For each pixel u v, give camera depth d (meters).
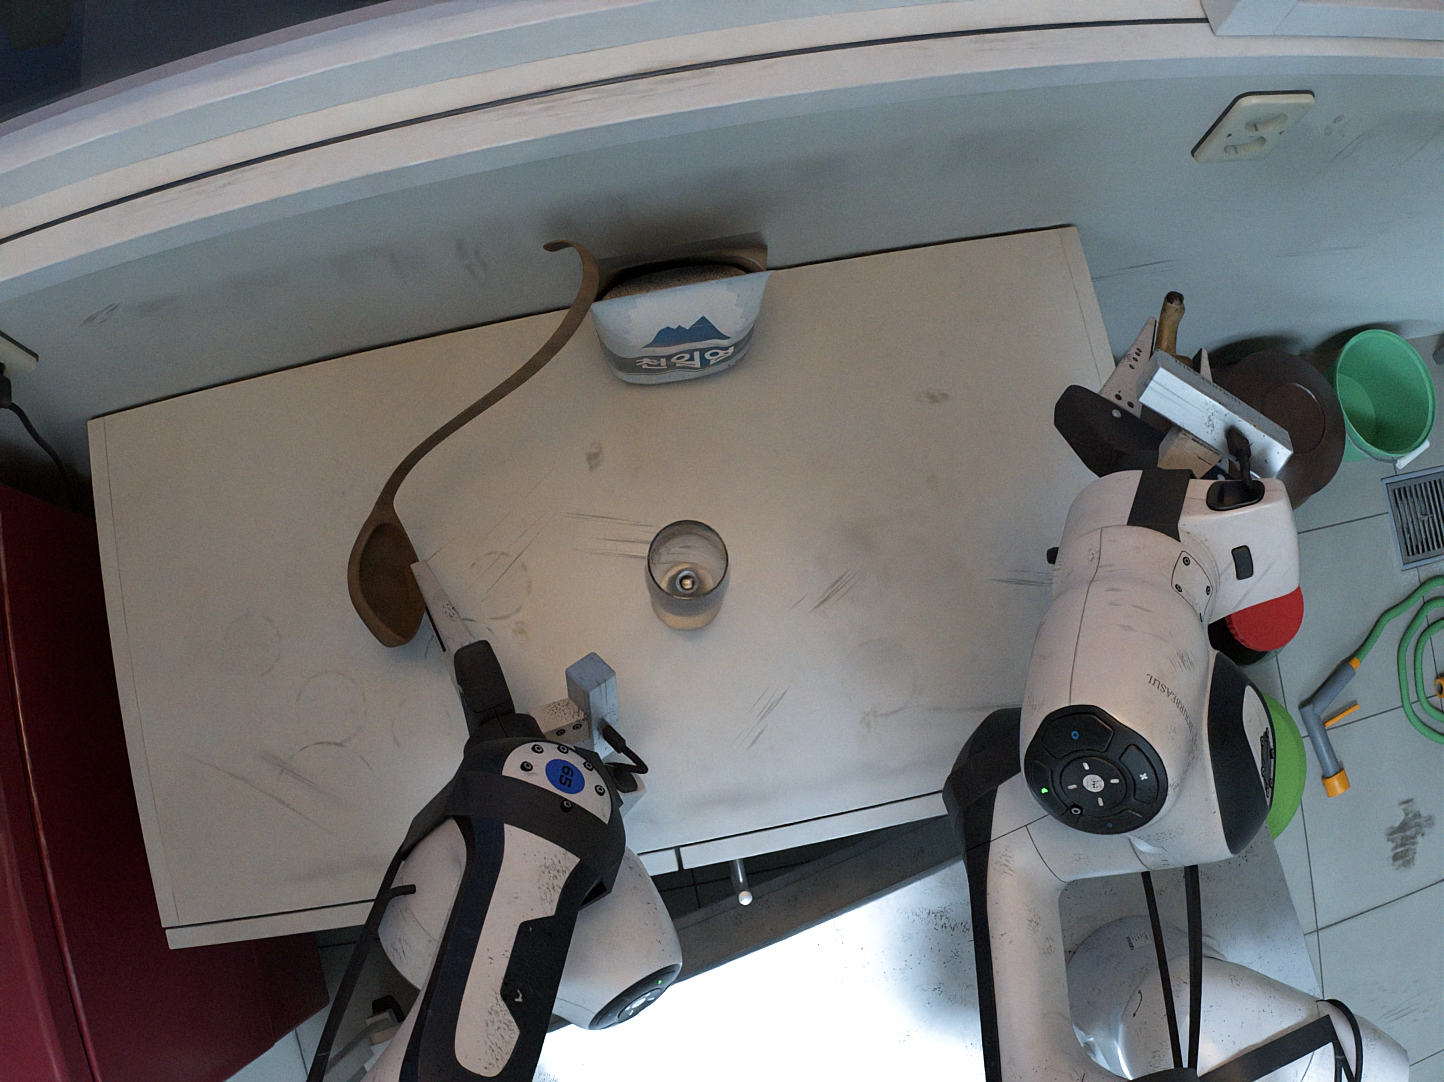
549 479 1.091
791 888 1.571
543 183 0.856
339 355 1.109
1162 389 0.655
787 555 1.086
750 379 1.103
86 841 1.086
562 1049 1.141
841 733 1.069
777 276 1.115
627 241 0.994
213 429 1.093
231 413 1.095
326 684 1.069
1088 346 1.111
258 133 0.776
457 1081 0.564
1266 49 0.795
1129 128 0.921
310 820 1.055
